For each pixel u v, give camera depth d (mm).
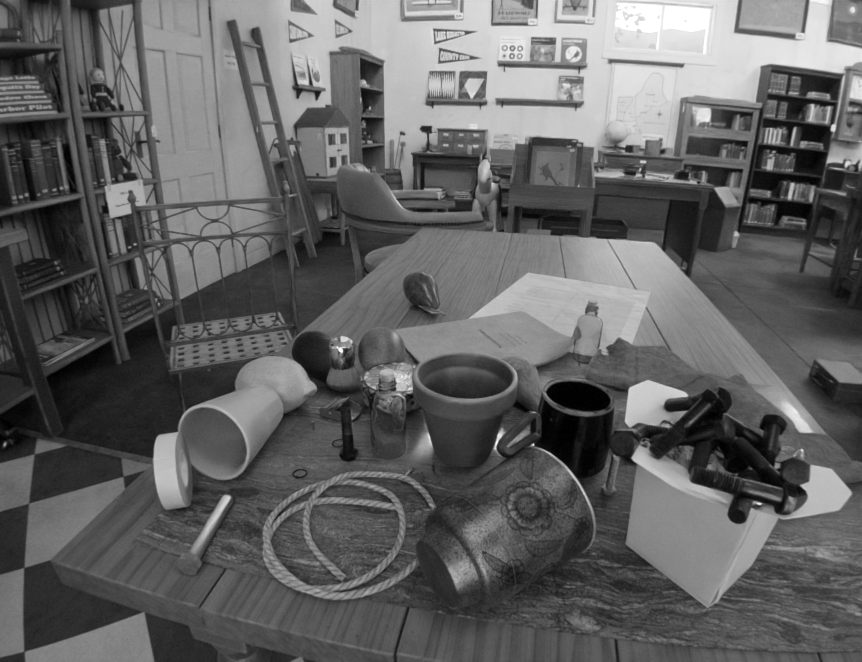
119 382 2167
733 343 862
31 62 1869
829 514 460
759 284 3873
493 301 1035
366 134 6055
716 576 354
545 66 5889
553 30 5713
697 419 346
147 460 1671
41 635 1017
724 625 353
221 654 540
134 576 382
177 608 370
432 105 6270
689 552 372
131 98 2543
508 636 352
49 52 1787
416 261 1319
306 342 708
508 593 345
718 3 5231
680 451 396
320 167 4540
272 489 490
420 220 1776
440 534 352
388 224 1817
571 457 491
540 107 6083
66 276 2001
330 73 5039
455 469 528
